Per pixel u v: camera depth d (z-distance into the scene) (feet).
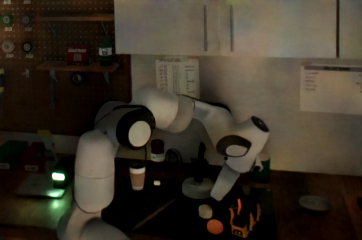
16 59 7.984
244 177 6.969
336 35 5.953
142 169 6.627
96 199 4.489
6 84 8.078
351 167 6.922
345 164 6.938
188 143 7.479
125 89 7.572
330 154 6.976
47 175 7.020
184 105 4.916
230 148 5.188
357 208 5.944
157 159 7.177
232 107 7.260
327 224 5.735
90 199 4.489
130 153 7.730
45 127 7.970
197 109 5.371
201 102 5.409
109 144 4.570
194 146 7.460
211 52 6.225
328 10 5.831
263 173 6.740
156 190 6.655
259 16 6.036
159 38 6.377
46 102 7.923
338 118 6.902
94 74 7.670
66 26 7.711
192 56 7.325
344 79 6.823
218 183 5.396
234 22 6.118
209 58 7.276
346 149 6.915
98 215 4.767
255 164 5.495
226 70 7.230
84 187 4.503
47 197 6.561
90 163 4.483
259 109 7.164
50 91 7.777
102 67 7.268
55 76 7.840
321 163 7.018
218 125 5.318
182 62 7.374
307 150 7.050
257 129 5.231
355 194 6.276
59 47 7.774
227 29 6.148
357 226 5.567
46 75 7.877
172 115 4.803
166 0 6.306
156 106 4.741
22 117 8.057
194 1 6.217
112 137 4.589
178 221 5.881
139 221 5.909
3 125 8.160
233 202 6.277
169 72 7.436
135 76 7.588
